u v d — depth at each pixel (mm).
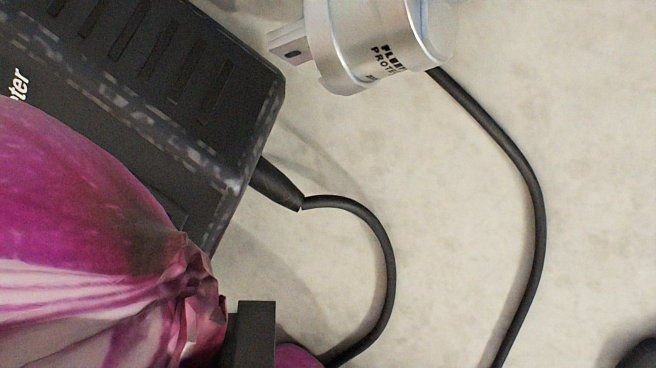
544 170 265
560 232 277
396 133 275
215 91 250
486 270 296
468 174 275
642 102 242
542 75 247
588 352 303
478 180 275
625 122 247
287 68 274
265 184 277
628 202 262
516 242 285
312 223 310
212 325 106
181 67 250
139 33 249
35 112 116
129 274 104
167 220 124
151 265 105
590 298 289
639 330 290
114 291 104
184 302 103
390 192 290
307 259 322
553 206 272
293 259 325
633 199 261
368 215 290
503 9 239
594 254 278
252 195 312
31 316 104
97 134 245
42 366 110
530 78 249
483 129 264
